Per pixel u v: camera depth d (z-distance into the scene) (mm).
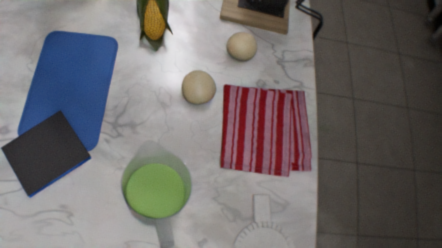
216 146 642
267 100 669
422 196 1395
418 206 1379
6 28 751
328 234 1359
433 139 1498
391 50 1694
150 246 578
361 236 1347
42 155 626
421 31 1743
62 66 710
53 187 619
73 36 736
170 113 668
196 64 707
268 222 573
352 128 1534
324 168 1468
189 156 636
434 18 1687
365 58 1675
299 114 659
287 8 741
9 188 619
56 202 609
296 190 606
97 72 703
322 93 1605
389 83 1619
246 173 621
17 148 632
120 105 676
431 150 1477
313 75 693
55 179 614
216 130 653
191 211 599
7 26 753
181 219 594
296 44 722
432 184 1413
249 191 609
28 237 586
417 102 1576
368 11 1792
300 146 635
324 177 1453
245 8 739
